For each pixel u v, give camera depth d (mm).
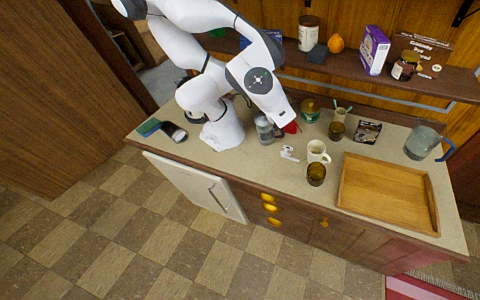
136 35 2588
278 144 945
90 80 1525
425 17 706
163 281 1217
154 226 1429
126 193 1591
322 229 969
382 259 993
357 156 877
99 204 1525
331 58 795
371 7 738
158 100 2391
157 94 2469
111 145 1796
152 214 1486
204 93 675
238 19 536
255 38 536
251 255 1324
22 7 1146
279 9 854
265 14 892
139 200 1555
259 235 1408
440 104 918
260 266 1283
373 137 936
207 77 698
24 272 1228
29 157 1346
